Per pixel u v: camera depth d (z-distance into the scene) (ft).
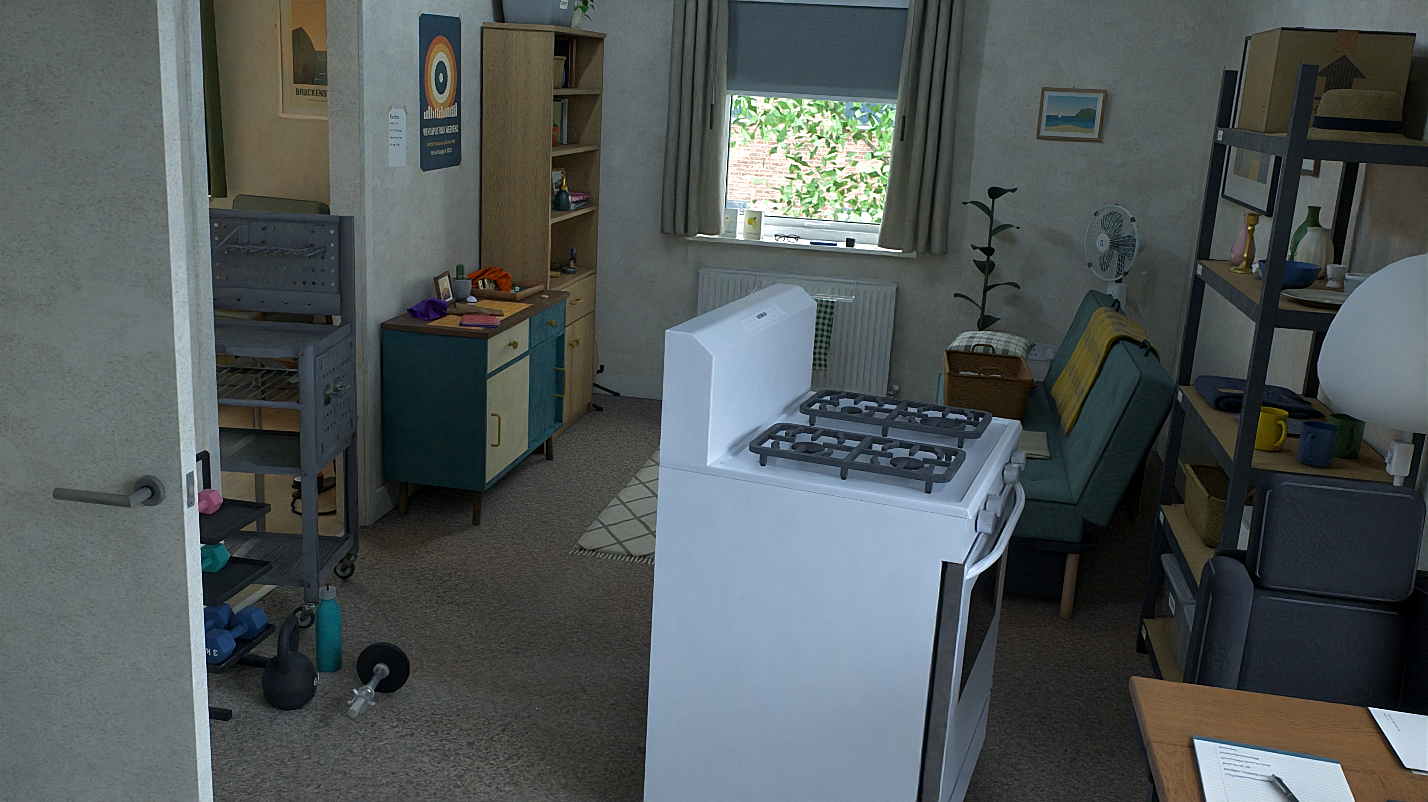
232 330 12.967
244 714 11.005
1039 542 13.812
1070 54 19.709
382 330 15.502
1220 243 17.787
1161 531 12.862
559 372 18.339
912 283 21.033
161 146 6.319
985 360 17.653
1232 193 17.130
